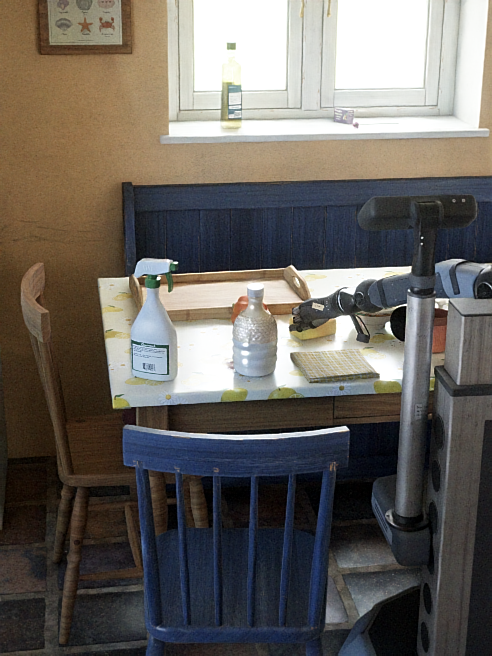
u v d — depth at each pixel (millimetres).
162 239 3680
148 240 3673
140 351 2524
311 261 3784
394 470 3645
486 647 2311
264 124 3780
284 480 3595
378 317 2807
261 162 3671
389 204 2096
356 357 2656
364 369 2581
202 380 2542
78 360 3797
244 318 2525
